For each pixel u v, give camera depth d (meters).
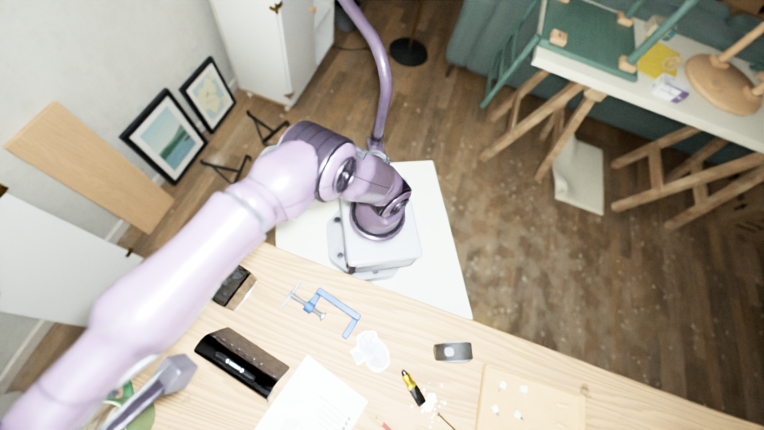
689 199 2.018
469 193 1.766
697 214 1.691
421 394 0.621
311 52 1.691
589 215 1.835
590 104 1.351
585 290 1.627
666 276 1.742
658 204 1.957
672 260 1.794
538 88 1.919
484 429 0.626
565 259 1.686
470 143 1.920
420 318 0.702
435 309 0.716
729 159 1.906
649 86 1.211
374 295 0.708
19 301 0.969
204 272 0.223
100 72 1.051
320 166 0.297
